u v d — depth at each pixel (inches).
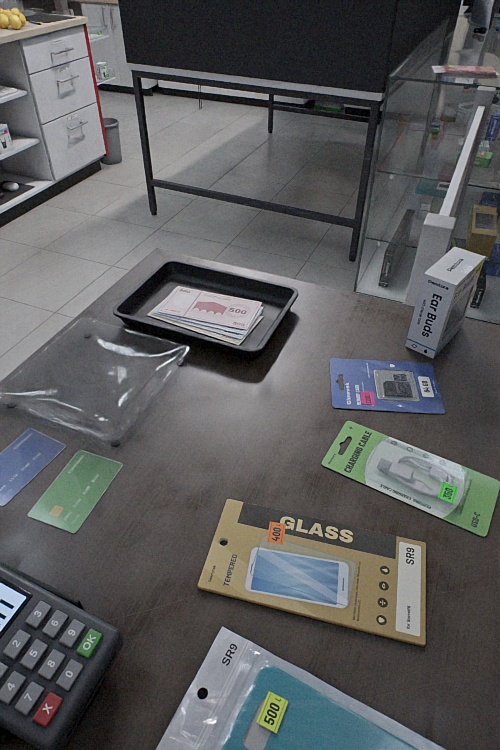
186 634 16.02
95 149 137.00
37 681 13.54
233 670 15.08
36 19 117.22
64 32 117.18
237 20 87.84
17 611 14.64
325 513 19.25
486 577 17.41
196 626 16.20
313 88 89.28
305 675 15.03
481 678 15.12
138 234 115.46
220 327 27.37
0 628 14.27
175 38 94.33
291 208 105.96
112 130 141.16
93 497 19.70
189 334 25.74
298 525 18.67
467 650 15.69
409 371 25.11
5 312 92.99
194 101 195.91
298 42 85.74
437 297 23.96
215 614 16.48
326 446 21.65
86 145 133.47
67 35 118.20
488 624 16.27
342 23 81.33
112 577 17.38
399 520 19.03
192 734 13.91
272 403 23.53
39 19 117.23
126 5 94.63
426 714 14.44
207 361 25.71
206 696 14.76
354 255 105.63
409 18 85.77
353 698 14.73
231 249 110.45
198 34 92.09
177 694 14.79
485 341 26.96
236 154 153.43
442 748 13.69
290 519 18.85
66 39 118.24
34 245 111.66
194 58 95.01
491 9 91.65
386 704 14.62
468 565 17.73
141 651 15.65
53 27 112.96
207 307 28.67
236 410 23.20
